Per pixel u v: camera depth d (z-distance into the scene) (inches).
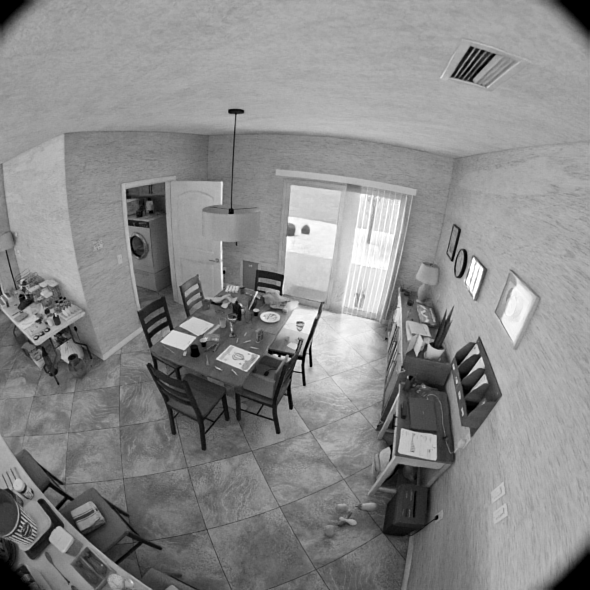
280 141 147.31
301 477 80.11
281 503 70.72
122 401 98.21
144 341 136.52
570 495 16.21
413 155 127.58
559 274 34.22
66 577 17.68
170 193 144.35
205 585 42.76
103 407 92.78
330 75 37.08
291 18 18.92
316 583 46.53
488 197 73.37
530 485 25.50
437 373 83.75
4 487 26.12
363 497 73.04
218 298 125.08
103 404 94.15
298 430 98.68
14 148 66.93
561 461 21.36
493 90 24.97
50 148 75.40
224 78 40.80
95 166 90.33
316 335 157.58
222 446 88.54
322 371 130.71
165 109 65.32
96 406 92.18
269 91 50.95
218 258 149.52
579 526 11.42
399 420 70.37
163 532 55.09
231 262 192.24
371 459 87.06
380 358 141.80
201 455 83.64
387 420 90.04
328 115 75.03
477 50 22.57
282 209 165.14
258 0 15.40
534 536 17.95
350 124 86.76
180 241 153.95
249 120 96.12
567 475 18.78
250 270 189.30
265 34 22.97
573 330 28.13
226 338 99.40
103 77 29.55
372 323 173.21
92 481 62.88
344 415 106.57
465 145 74.66
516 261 52.15
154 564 44.83
